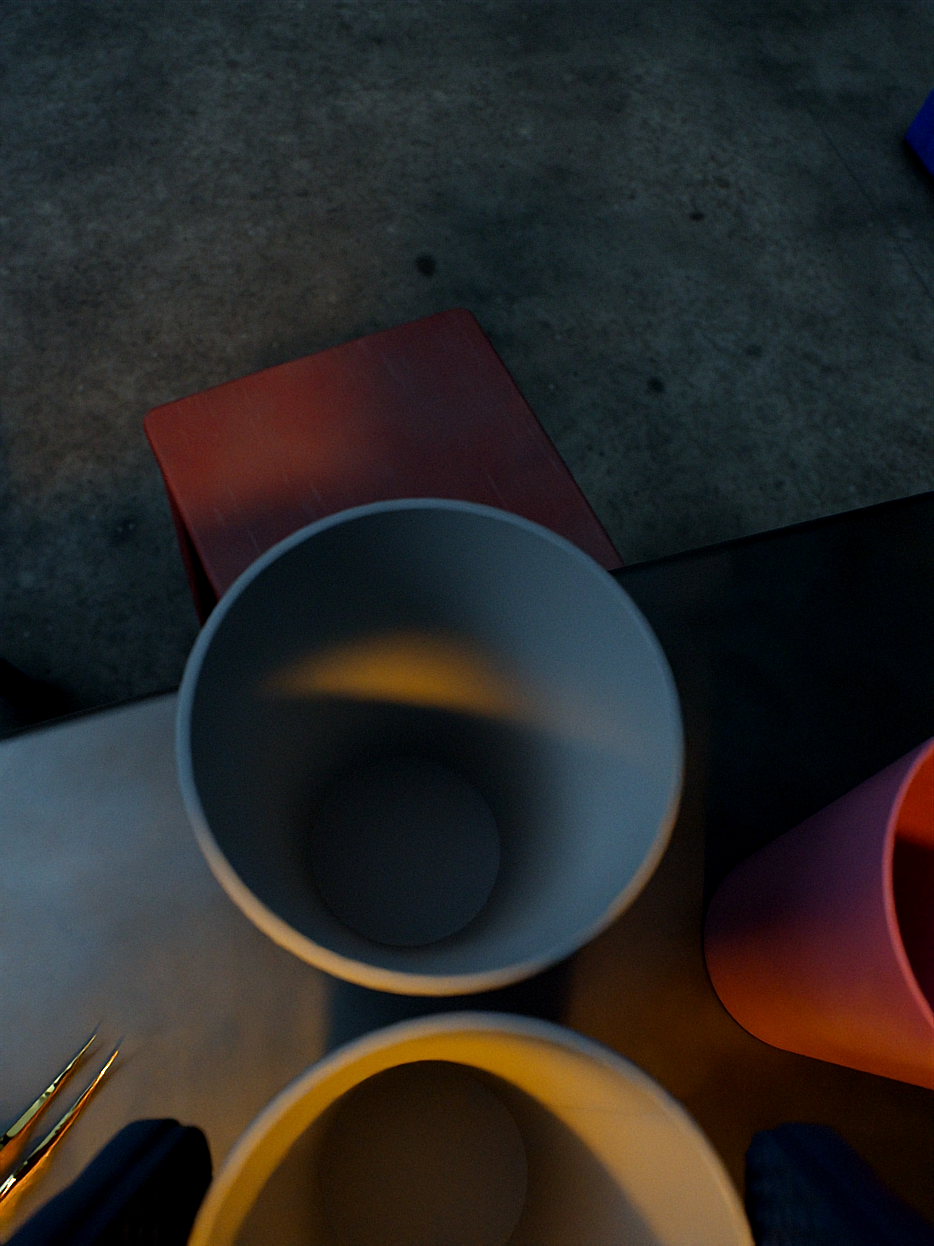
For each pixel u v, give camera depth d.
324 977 0.219
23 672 0.946
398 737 0.220
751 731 0.249
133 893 0.221
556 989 0.223
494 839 0.227
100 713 0.236
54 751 0.231
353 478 0.593
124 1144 0.106
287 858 0.183
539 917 0.151
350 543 0.140
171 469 0.584
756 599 0.263
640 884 0.121
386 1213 0.198
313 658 0.165
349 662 0.176
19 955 0.214
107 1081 0.207
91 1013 0.212
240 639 0.136
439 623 0.168
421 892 0.222
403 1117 0.205
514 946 0.137
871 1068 0.167
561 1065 0.130
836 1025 0.162
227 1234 0.113
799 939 0.166
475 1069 0.189
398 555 0.147
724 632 0.258
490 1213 0.200
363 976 0.114
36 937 0.216
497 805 0.223
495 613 0.160
